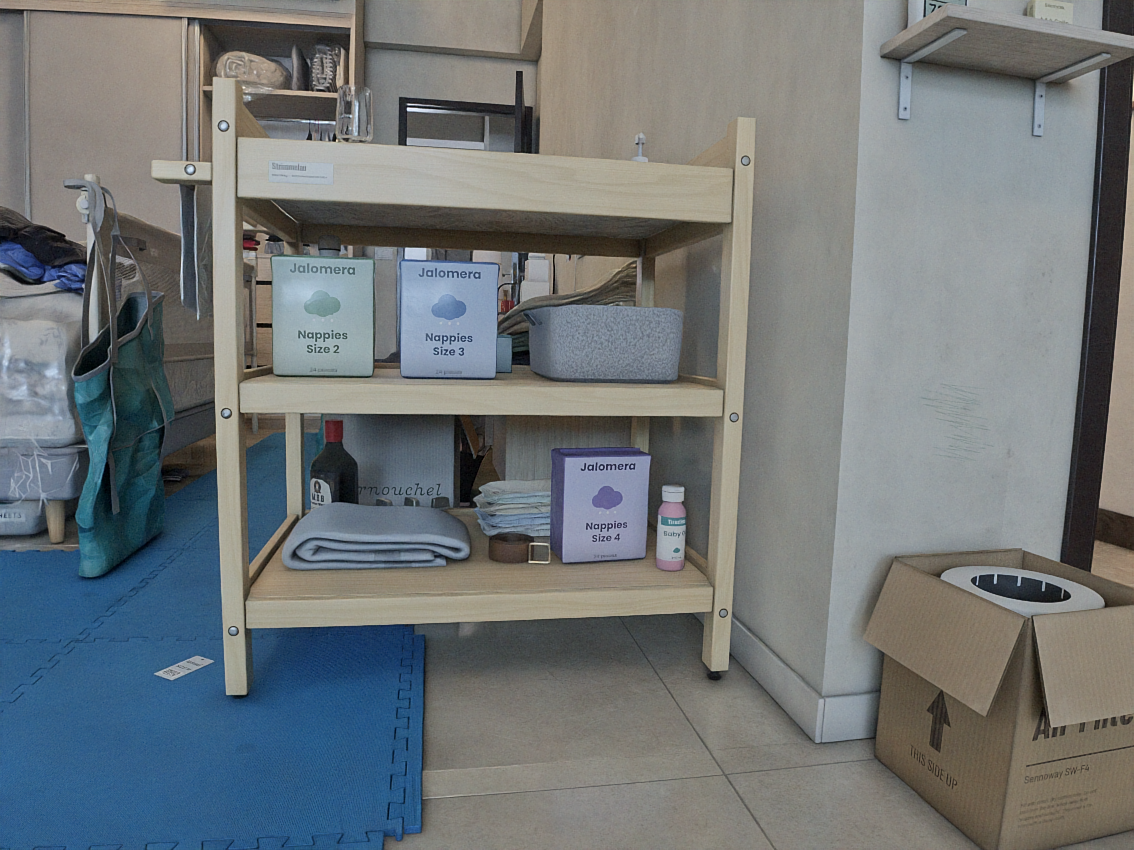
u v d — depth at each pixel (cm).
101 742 98.1
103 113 407.6
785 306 119.0
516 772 97.6
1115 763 83.0
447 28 483.2
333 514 136.5
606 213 113.7
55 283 192.9
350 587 118.3
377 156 106.9
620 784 95.6
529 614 118.7
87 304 169.4
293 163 104.9
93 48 402.7
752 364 131.4
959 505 106.9
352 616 113.7
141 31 406.2
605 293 196.7
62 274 192.4
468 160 109.2
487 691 120.4
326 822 84.2
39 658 122.5
